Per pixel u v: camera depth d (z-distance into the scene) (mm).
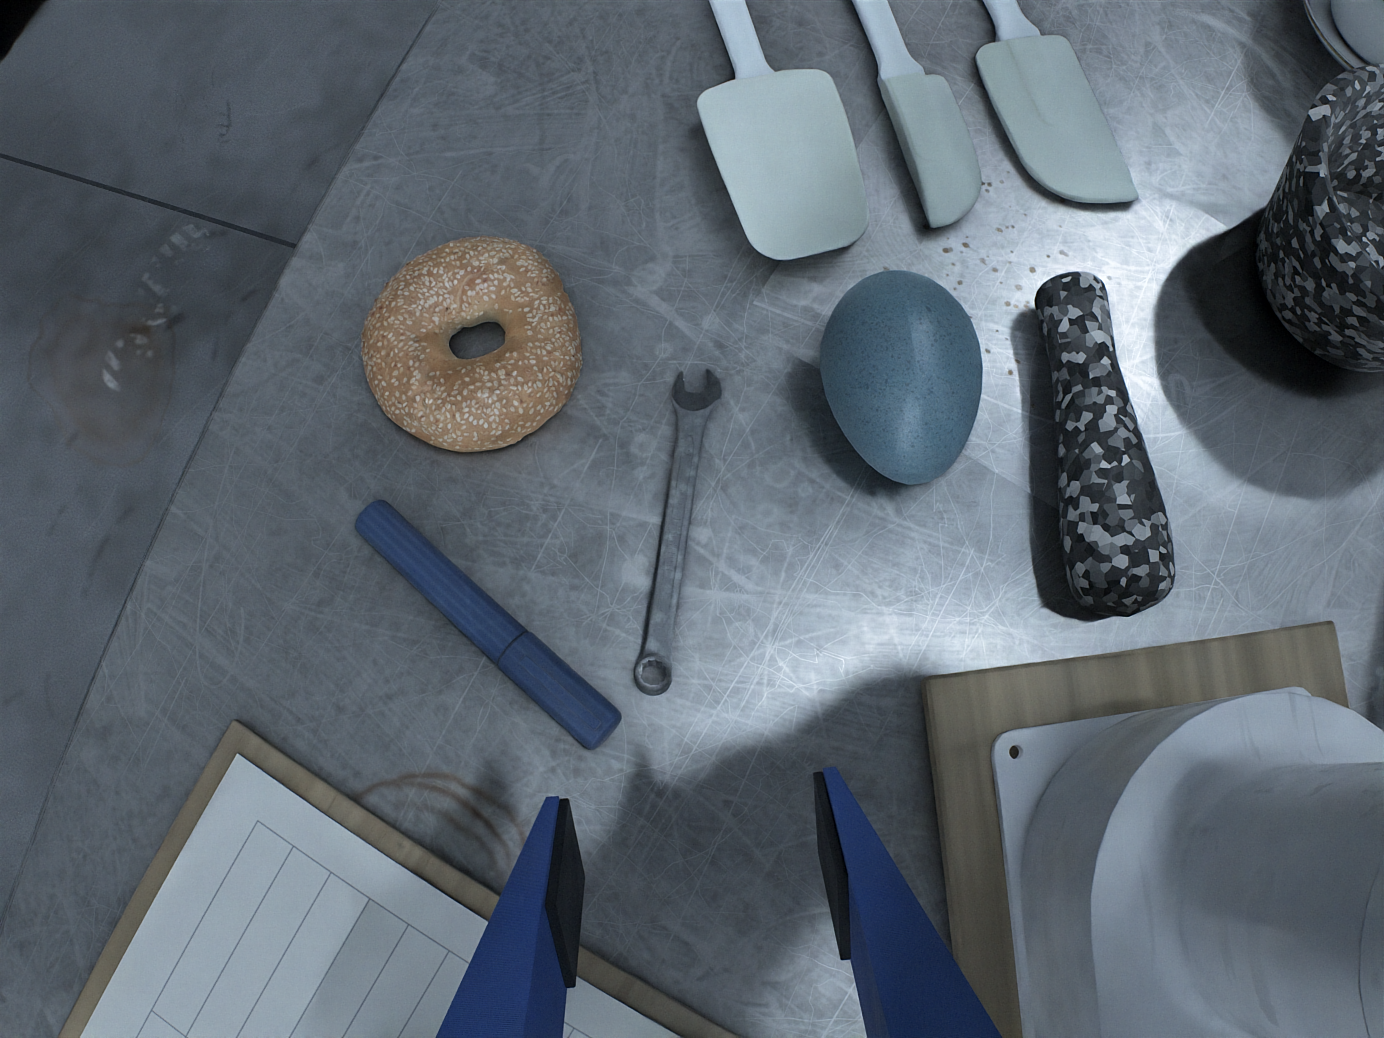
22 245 1436
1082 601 355
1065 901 290
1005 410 394
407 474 392
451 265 383
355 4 1522
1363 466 387
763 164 406
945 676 359
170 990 342
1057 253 410
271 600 382
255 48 1508
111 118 1487
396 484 391
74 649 1285
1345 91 338
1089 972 268
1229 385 395
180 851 356
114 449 1351
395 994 342
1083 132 414
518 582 382
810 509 386
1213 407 393
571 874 192
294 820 357
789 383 398
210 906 349
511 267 386
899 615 376
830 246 394
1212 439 390
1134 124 425
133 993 341
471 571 383
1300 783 234
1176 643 360
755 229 396
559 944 174
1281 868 211
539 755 367
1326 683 354
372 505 373
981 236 412
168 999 341
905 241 412
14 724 1261
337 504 390
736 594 379
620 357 402
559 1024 169
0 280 1423
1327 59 435
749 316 405
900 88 414
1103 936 266
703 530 385
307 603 381
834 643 374
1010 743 347
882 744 366
